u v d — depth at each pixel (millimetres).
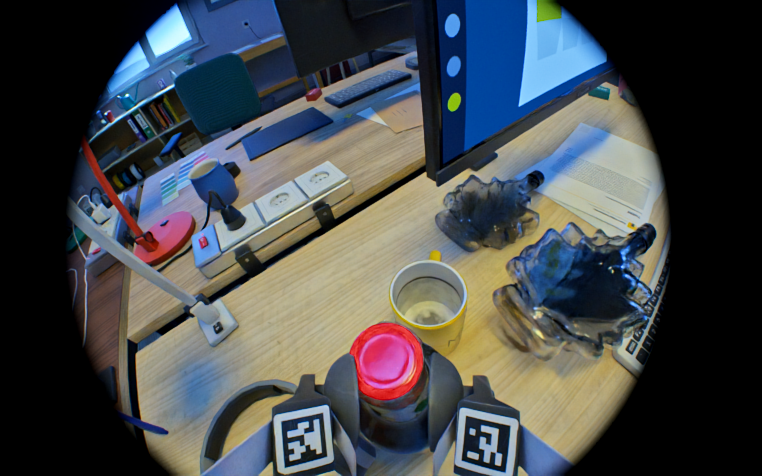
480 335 317
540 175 428
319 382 321
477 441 74
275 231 471
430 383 97
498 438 70
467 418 78
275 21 2720
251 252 451
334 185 491
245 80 1403
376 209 509
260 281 451
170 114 2671
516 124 258
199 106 1423
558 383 261
